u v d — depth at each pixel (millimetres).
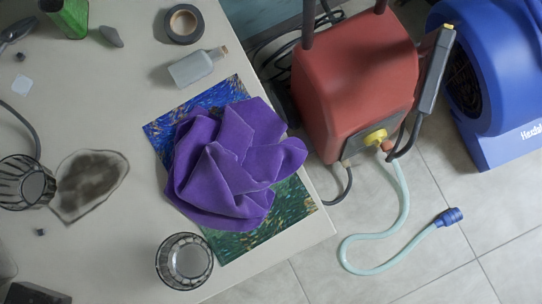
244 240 1021
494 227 1877
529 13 1569
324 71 1405
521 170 1901
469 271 1859
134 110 1055
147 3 1082
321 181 1900
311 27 1308
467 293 1850
